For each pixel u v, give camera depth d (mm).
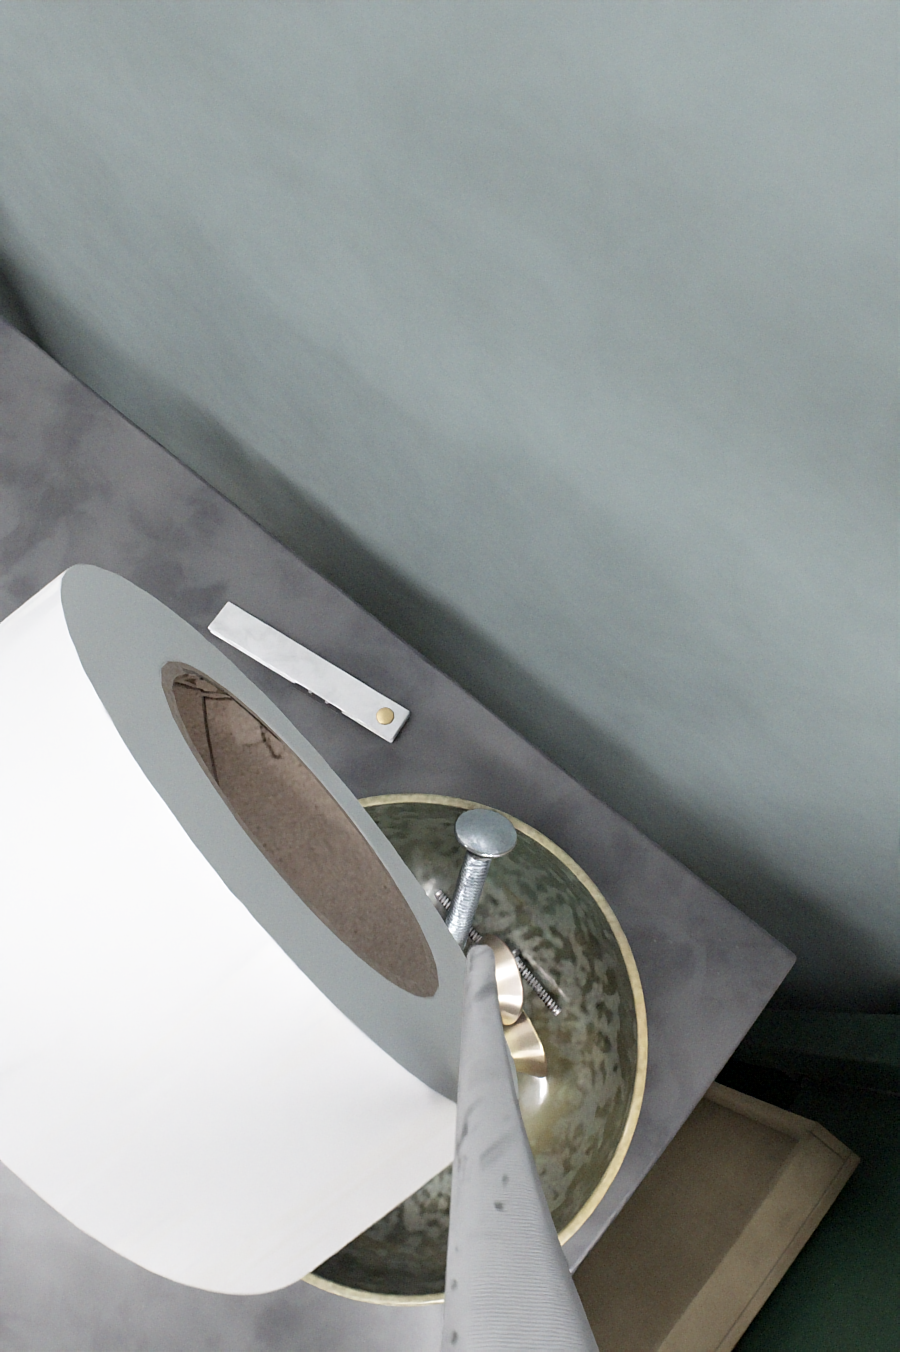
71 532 436
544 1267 84
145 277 670
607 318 376
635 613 554
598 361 400
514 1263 85
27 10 488
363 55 352
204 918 106
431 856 372
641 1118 367
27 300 922
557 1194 320
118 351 848
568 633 644
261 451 791
